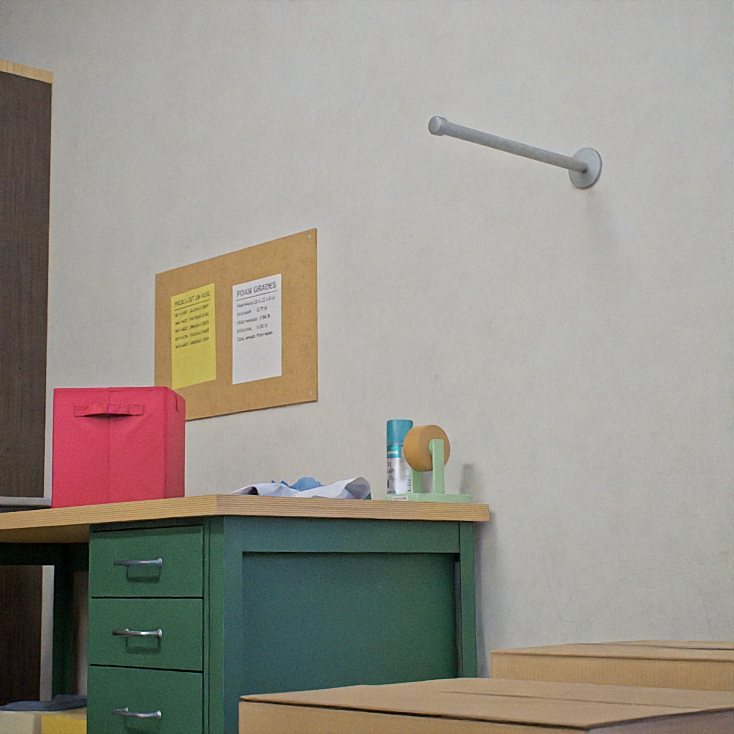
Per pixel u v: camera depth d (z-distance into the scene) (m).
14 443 4.689
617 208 3.068
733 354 2.821
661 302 2.961
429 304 3.469
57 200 4.852
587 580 3.039
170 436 3.344
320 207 3.810
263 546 2.836
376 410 3.576
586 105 3.158
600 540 3.023
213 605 2.773
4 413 4.678
